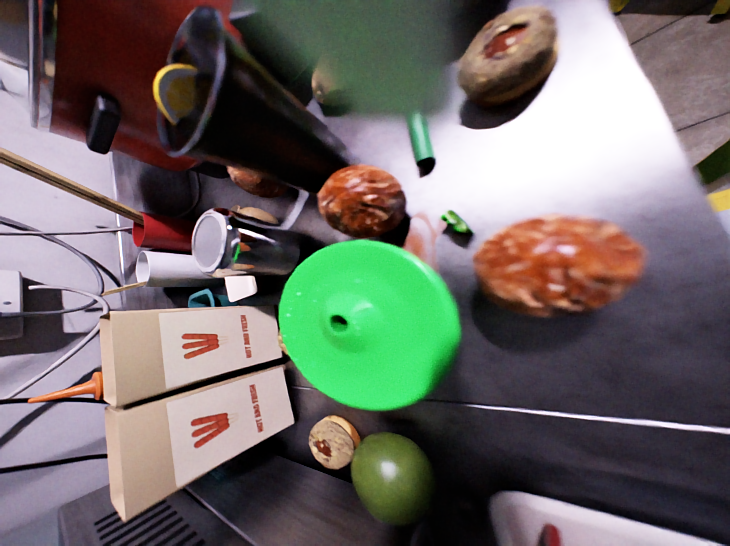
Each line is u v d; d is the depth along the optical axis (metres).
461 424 0.185
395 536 0.169
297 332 0.195
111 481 0.202
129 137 0.239
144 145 0.252
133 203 0.401
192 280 0.360
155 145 0.253
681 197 0.121
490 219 0.171
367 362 0.156
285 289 0.198
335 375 0.171
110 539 0.204
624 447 0.134
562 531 0.150
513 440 0.165
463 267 0.182
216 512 0.217
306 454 0.290
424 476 0.168
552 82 0.150
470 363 0.180
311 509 0.204
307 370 0.185
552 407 0.152
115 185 0.390
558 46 0.140
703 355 0.118
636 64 0.130
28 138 0.349
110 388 0.216
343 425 0.242
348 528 0.181
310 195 0.280
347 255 0.163
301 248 0.290
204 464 0.212
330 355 0.175
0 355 0.281
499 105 0.167
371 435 0.196
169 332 0.218
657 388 0.127
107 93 0.197
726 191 0.498
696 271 0.119
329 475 0.245
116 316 0.193
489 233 0.172
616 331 0.135
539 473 0.157
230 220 0.203
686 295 0.121
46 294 0.320
